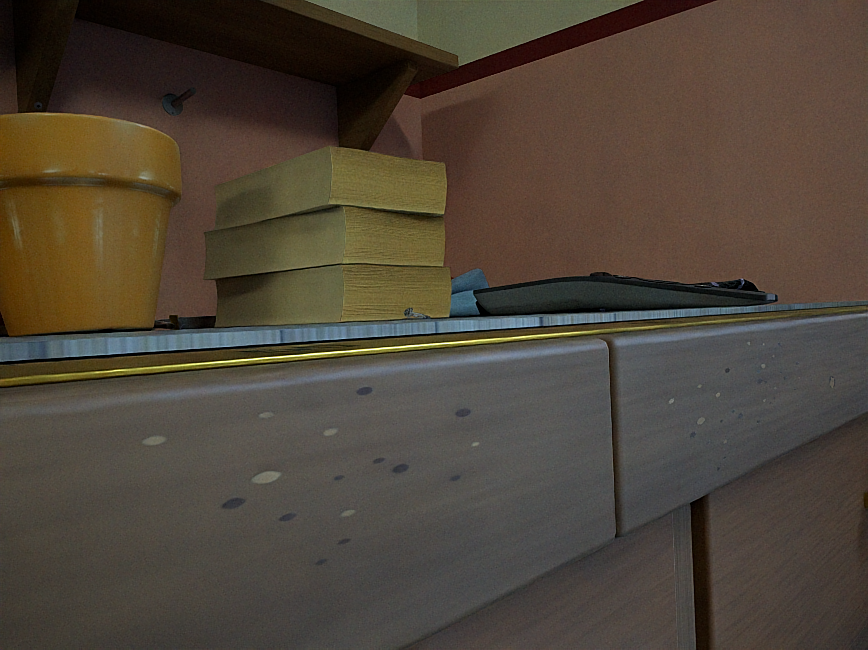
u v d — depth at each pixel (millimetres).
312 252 520
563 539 106
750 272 829
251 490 68
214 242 604
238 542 67
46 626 55
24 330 451
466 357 91
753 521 260
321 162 499
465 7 1102
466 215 1116
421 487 84
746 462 159
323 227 514
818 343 201
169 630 62
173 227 857
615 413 119
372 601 78
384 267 522
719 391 149
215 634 65
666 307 386
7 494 53
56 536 55
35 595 54
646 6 903
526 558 99
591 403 112
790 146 795
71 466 56
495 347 98
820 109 774
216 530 65
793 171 794
